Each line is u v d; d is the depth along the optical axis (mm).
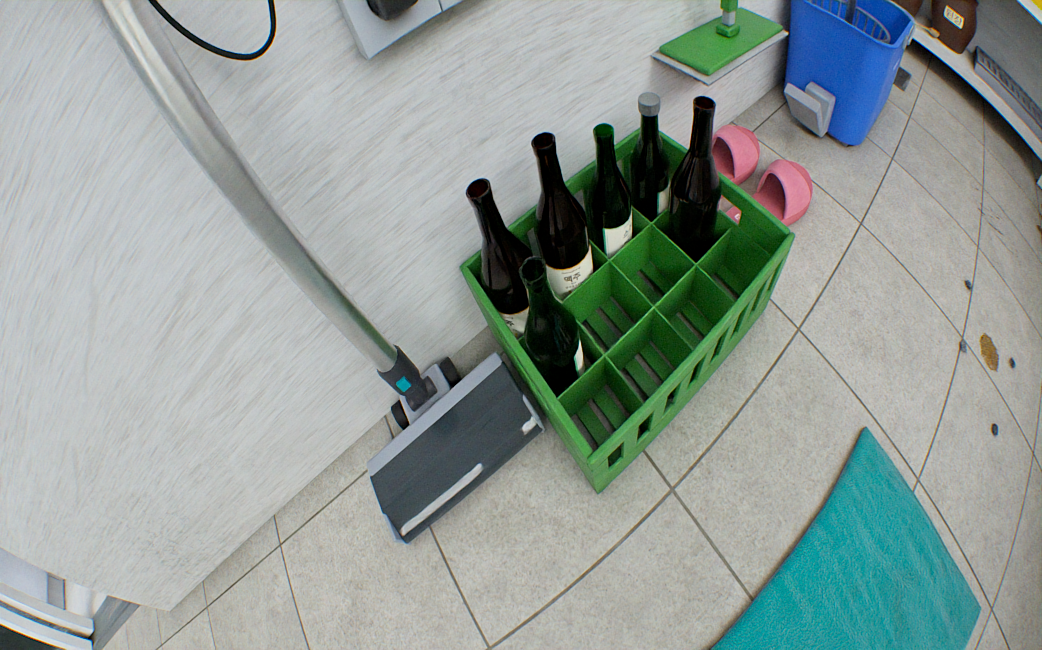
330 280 333
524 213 503
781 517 374
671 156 518
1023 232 327
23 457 148
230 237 293
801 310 486
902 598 249
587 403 506
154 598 434
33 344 146
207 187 252
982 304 347
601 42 421
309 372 448
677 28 471
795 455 402
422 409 532
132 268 226
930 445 319
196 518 431
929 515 279
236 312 336
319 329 424
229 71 214
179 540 423
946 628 186
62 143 120
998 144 447
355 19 230
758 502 393
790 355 462
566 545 438
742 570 363
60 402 193
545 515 462
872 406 385
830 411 408
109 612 493
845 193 552
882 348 412
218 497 444
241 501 483
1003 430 246
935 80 635
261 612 465
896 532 292
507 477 498
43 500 185
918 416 345
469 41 335
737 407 456
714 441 446
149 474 333
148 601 424
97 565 296
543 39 378
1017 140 412
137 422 293
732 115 700
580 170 516
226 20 189
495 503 485
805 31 524
